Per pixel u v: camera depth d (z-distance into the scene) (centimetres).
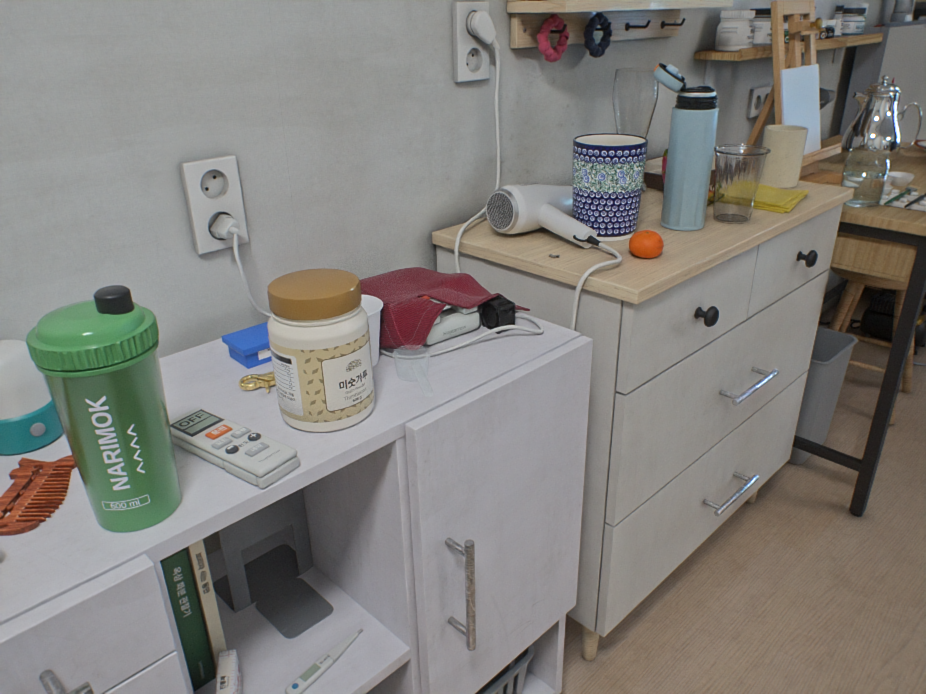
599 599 126.2
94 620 56.6
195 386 86.2
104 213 87.6
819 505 181.9
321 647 92.0
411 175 120.0
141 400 58.2
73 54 80.3
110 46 82.7
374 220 117.3
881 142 191.0
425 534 83.4
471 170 129.5
